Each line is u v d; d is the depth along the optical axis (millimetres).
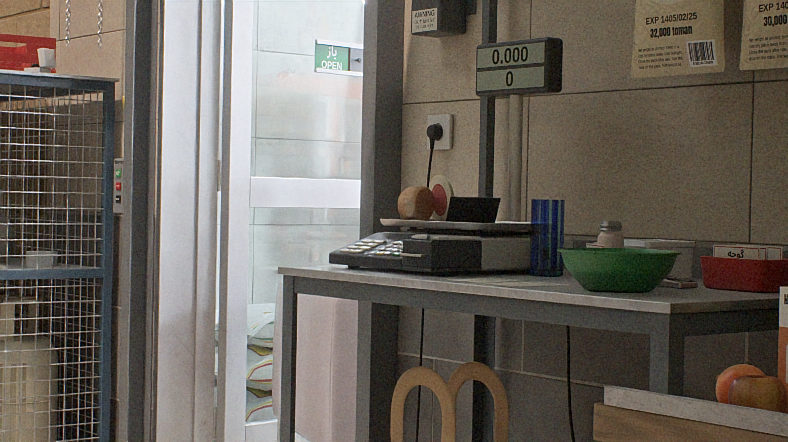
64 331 4908
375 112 3367
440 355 3304
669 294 2183
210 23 4455
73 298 4740
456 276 2561
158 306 4368
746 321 2125
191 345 4442
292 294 2764
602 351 2896
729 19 2644
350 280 2600
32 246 5012
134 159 4405
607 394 1747
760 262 2247
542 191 3037
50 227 4893
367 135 3391
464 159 3239
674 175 2747
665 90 2767
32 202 5008
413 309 3384
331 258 2763
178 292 4407
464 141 3239
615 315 2094
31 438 4468
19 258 5088
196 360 4441
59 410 4465
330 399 3730
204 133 4438
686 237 2723
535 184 3054
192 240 4434
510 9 3120
